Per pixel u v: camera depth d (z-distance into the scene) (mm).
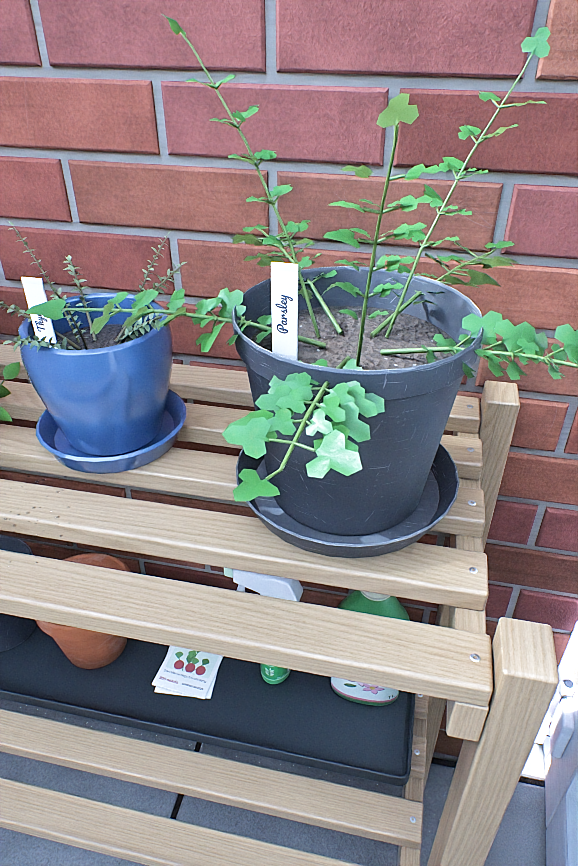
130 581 463
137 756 761
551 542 803
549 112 542
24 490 547
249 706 811
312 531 498
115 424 546
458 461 584
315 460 313
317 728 787
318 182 615
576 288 620
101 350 500
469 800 469
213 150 620
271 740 774
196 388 696
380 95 562
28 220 712
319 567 477
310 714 802
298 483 471
